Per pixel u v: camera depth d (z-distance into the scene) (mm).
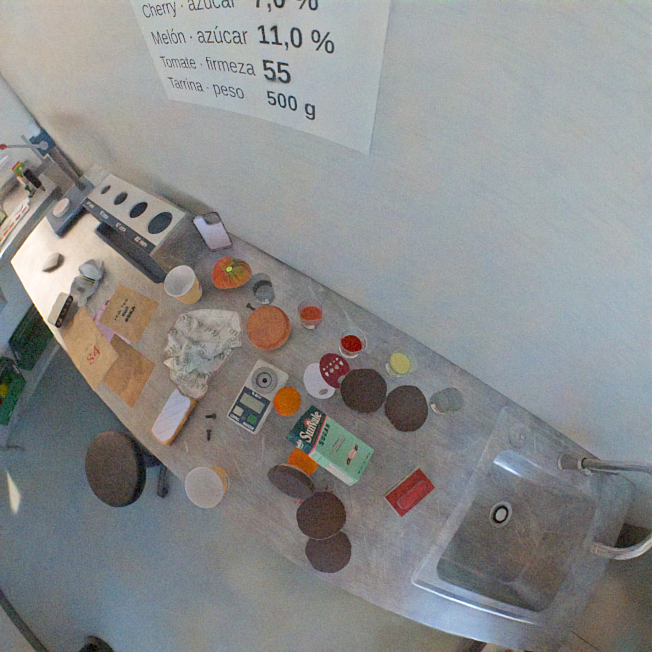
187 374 660
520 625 421
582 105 132
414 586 493
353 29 181
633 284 211
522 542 643
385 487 580
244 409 609
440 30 150
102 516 1244
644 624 400
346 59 213
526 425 615
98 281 755
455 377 663
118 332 695
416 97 219
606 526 495
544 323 365
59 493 1259
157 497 1318
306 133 338
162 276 717
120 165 829
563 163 182
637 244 179
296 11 181
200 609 1090
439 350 670
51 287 753
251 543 1257
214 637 1023
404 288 537
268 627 1072
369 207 403
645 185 137
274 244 707
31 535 1112
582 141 154
